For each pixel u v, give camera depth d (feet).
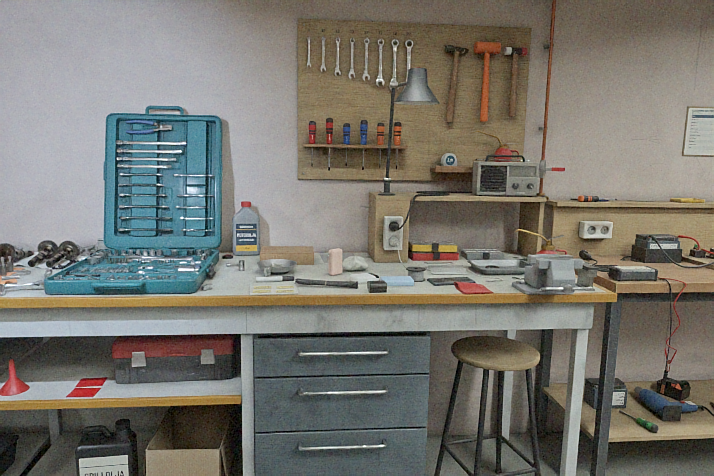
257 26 7.520
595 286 6.265
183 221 7.449
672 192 8.496
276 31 7.555
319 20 7.534
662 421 7.555
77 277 5.806
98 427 6.279
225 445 6.449
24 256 7.117
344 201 8.019
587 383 8.057
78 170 7.589
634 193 8.437
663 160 8.399
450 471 7.784
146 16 7.363
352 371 5.949
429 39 7.718
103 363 6.716
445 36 7.733
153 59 7.457
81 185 7.624
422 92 5.699
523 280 6.496
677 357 8.958
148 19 7.371
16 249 7.517
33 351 7.064
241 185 7.838
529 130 8.121
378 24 7.618
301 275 6.545
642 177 8.409
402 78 7.767
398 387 6.031
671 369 8.982
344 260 6.827
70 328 5.579
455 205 8.191
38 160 7.518
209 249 7.186
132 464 6.305
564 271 5.577
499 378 7.322
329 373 5.927
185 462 6.192
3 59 7.275
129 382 6.117
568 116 8.145
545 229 8.389
